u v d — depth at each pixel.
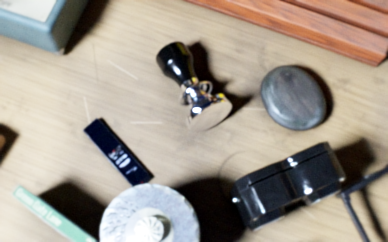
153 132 0.632
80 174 0.612
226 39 0.675
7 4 0.597
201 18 0.685
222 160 0.622
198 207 0.602
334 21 0.645
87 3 0.690
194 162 0.620
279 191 0.514
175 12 0.687
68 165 0.615
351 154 0.627
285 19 0.645
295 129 0.618
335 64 0.667
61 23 0.614
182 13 0.687
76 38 0.672
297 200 0.534
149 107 0.642
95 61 0.661
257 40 0.676
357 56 0.658
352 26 0.644
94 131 0.622
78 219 0.594
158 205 0.504
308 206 0.605
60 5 0.601
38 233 0.588
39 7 0.596
